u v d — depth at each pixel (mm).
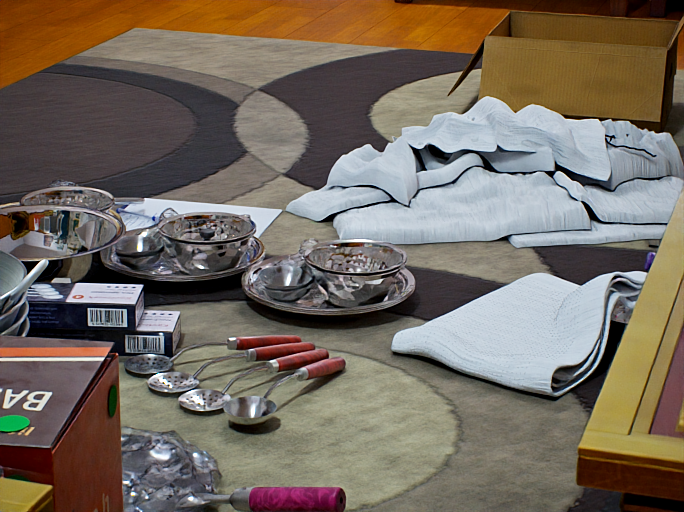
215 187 3307
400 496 2073
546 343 2501
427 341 2464
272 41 4629
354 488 2091
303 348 2474
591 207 3056
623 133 3313
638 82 3631
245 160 3494
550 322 2571
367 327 2608
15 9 5058
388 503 2055
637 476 827
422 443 2217
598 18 3954
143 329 2472
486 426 2270
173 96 4013
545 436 2242
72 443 1243
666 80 3680
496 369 2392
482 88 3712
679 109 3959
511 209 3045
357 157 3238
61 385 1284
